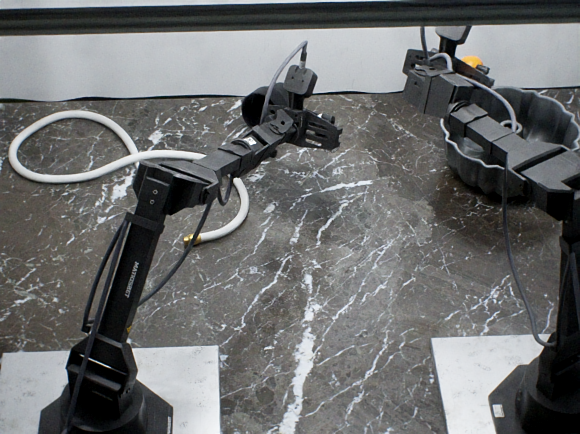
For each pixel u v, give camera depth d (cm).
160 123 258.0
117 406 188.6
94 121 258.2
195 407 202.3
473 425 200.3
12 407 201.8
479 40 259.5
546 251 232.0
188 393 204.3
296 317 219.3
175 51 257.6
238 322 218.3
